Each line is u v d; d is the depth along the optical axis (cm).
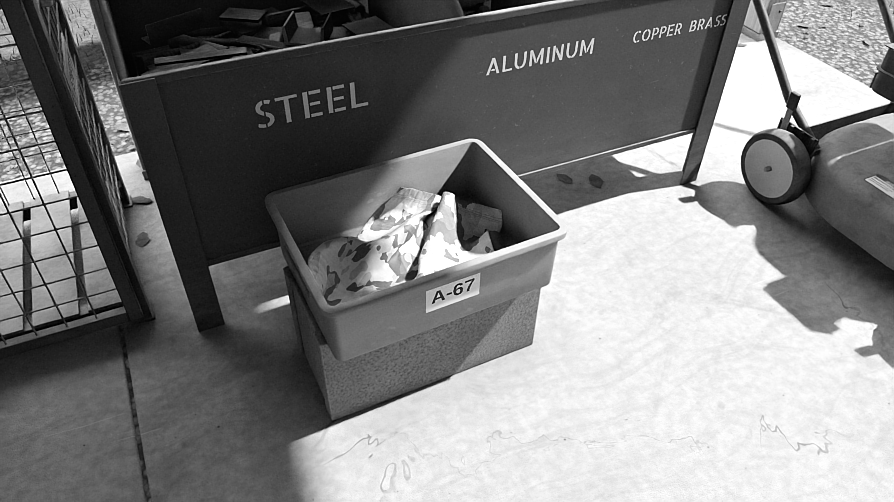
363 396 114.3
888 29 168.9
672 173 171.0
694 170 165.9
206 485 105.5
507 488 106.0
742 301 137.3
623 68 136.1
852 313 135.1
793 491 105.8
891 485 106.5
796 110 154.1
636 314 134.3
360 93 113.8
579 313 134.4
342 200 117.0
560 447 111.6
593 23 125.9
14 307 125.2
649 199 162.7
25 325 122.7
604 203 161.2
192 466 108.0
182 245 115.9
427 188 124.4
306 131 113.8
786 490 105.9
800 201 163.0
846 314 134.9
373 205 120.9
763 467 109.0
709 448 111.6
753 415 116.6
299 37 126.9
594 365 124.6
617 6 125.8
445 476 107.4
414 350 112.9
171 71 98.0
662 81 143.2
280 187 118.4
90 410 115.6
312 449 110.7
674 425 115.0
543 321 132.6
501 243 114.7
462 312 105.7
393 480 106.8
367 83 113.2
